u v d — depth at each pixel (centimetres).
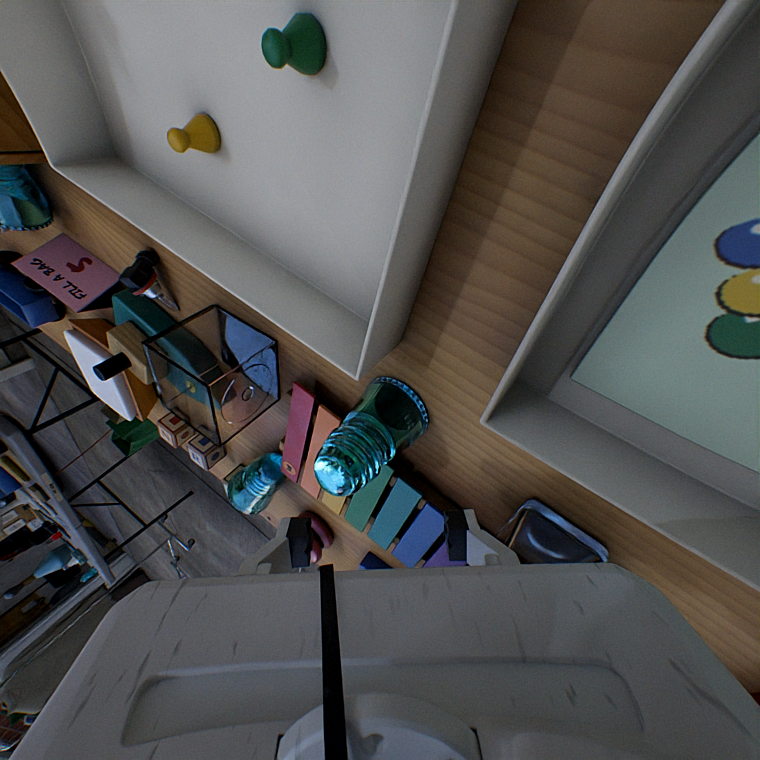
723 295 18.0
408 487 35.6
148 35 29.3
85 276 50.3
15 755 13.7
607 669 14.0
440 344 28.6
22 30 31.6
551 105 18.7
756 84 15.8
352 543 52.4
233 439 56.9
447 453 33.8
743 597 26.1
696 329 19.0
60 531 306.6
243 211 32.5
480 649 14.3
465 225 23.4
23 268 50.6
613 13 16.8
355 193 26.0
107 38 31.6
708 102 16.3
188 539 452.3
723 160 16.8
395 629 15.1
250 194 31.2
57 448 612.7
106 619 16.5
